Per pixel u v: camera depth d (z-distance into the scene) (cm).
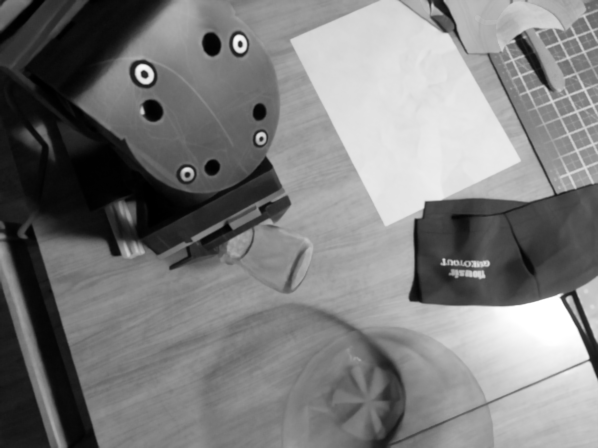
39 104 42.9
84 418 108.7
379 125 42.9
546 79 43.1
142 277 40.3
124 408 38.5
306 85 43.5
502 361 39.5
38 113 42.7
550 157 42.4
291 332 39.7
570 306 39.8
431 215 41.3
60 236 40.8
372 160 42.3
